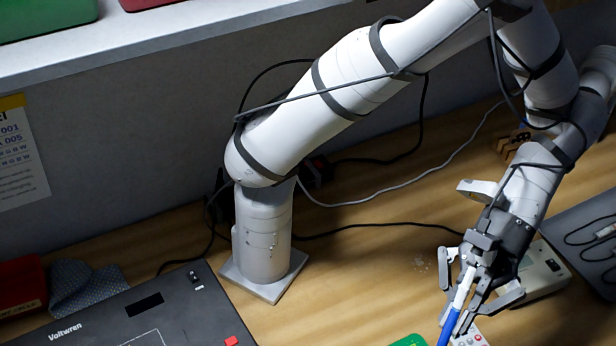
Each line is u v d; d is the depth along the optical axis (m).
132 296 1.059
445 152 1.401
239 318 1.037
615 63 1.416
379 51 0.730
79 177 1.122
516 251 0.845
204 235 1.218
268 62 1.163
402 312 1.113
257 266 1.095
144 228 1.225
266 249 1.063
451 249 0.897
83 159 1.101
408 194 1.309
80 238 1.215
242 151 0.903
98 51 0.708
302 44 1.175
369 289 1.144
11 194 1.073
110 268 1.152
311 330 1.082
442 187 1.326
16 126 0.996
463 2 0.651
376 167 1.361
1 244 1.132
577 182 1.349
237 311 1.049
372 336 1.078
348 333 1.080
